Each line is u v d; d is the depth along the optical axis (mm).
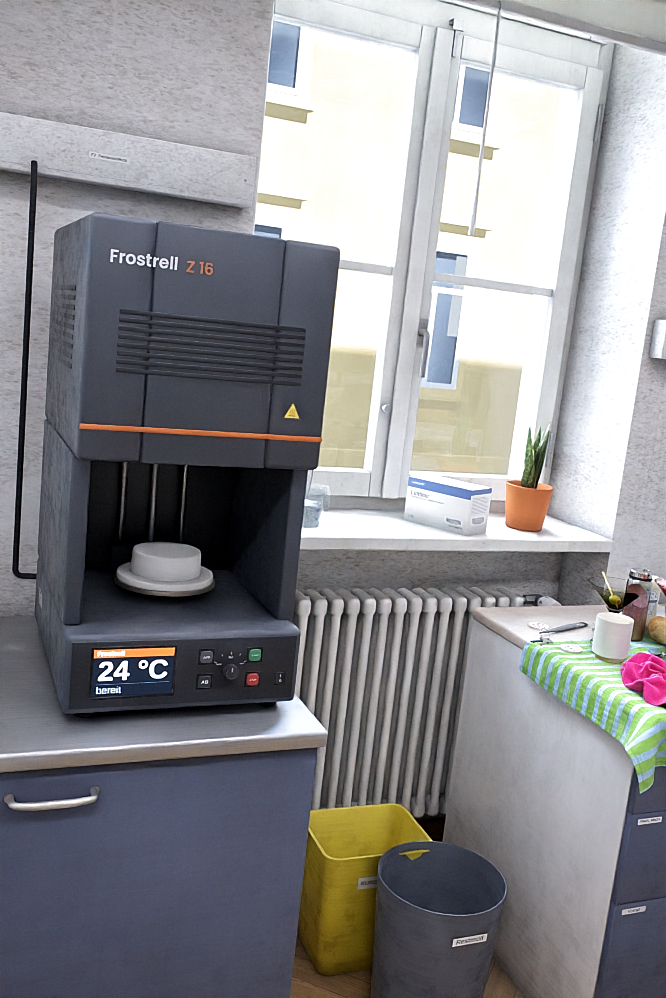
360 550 2541
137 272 1418
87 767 1481
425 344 2534
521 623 2347
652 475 2610
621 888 1910
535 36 2545
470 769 2439
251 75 1987
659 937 1982
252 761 1589
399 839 2373
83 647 1504
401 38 2396
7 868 1465
